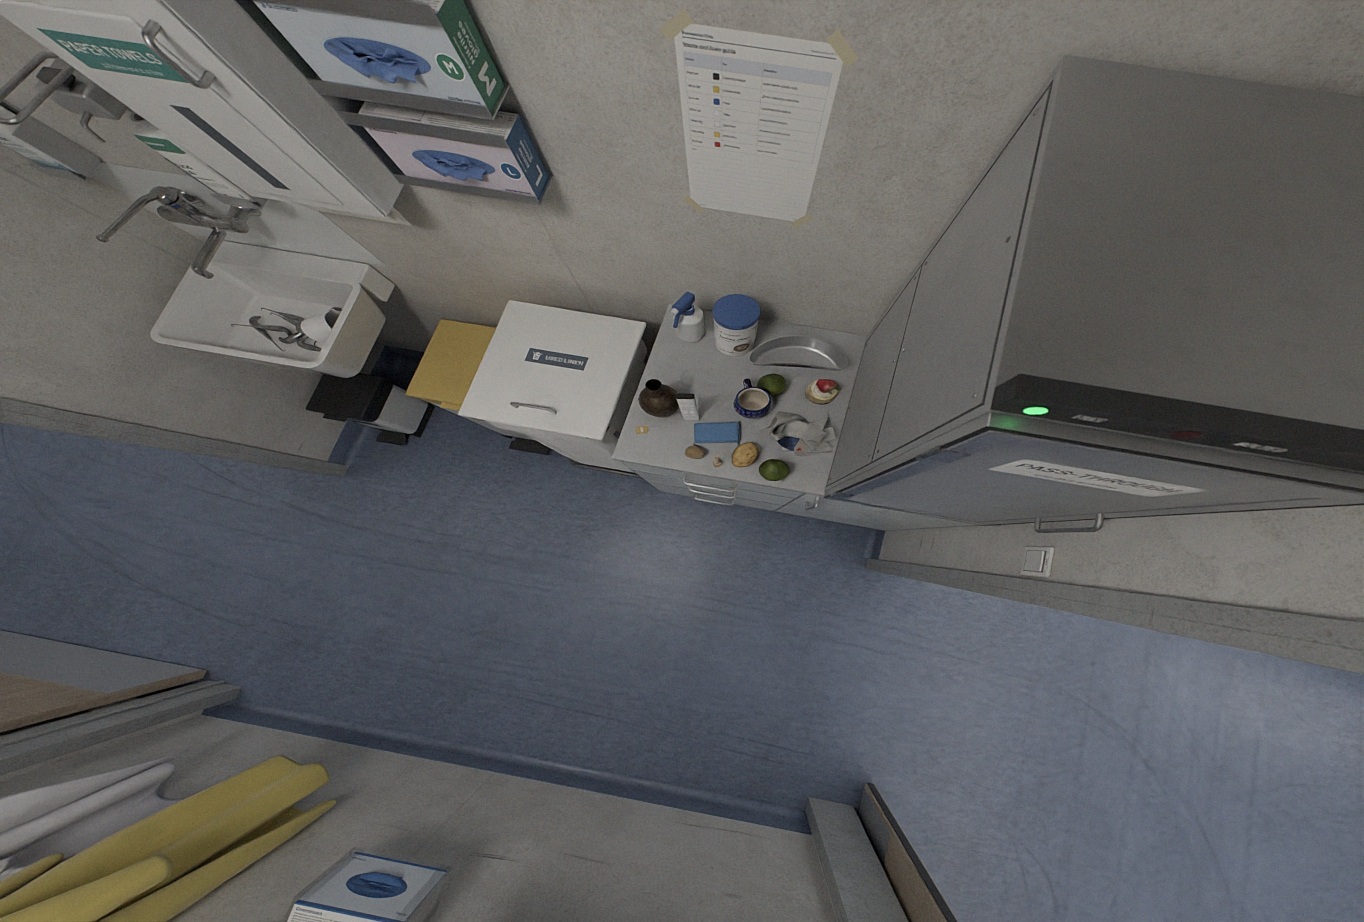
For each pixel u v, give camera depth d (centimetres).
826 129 63.4
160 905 92.0
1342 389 41.6
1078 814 176.7
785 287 103.3
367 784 150.8
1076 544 83.9
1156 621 63.2
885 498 93.6
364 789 148.1
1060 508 71.8
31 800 103.7
